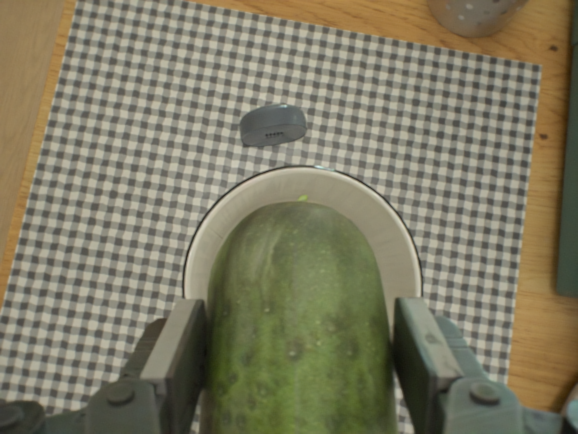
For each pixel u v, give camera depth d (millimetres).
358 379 116
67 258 482
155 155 497
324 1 523
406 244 286
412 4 526
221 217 309
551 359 486
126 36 511
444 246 495
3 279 479
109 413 88
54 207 487
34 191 488
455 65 518
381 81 514
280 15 520
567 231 473
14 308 475
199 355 127
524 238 499
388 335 132
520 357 485
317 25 519
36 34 1256
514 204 502
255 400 113
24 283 478
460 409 87
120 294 480
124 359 472
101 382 469
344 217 140
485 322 487
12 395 466
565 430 85
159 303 480
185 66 509
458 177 504
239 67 511
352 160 502
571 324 491
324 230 129
